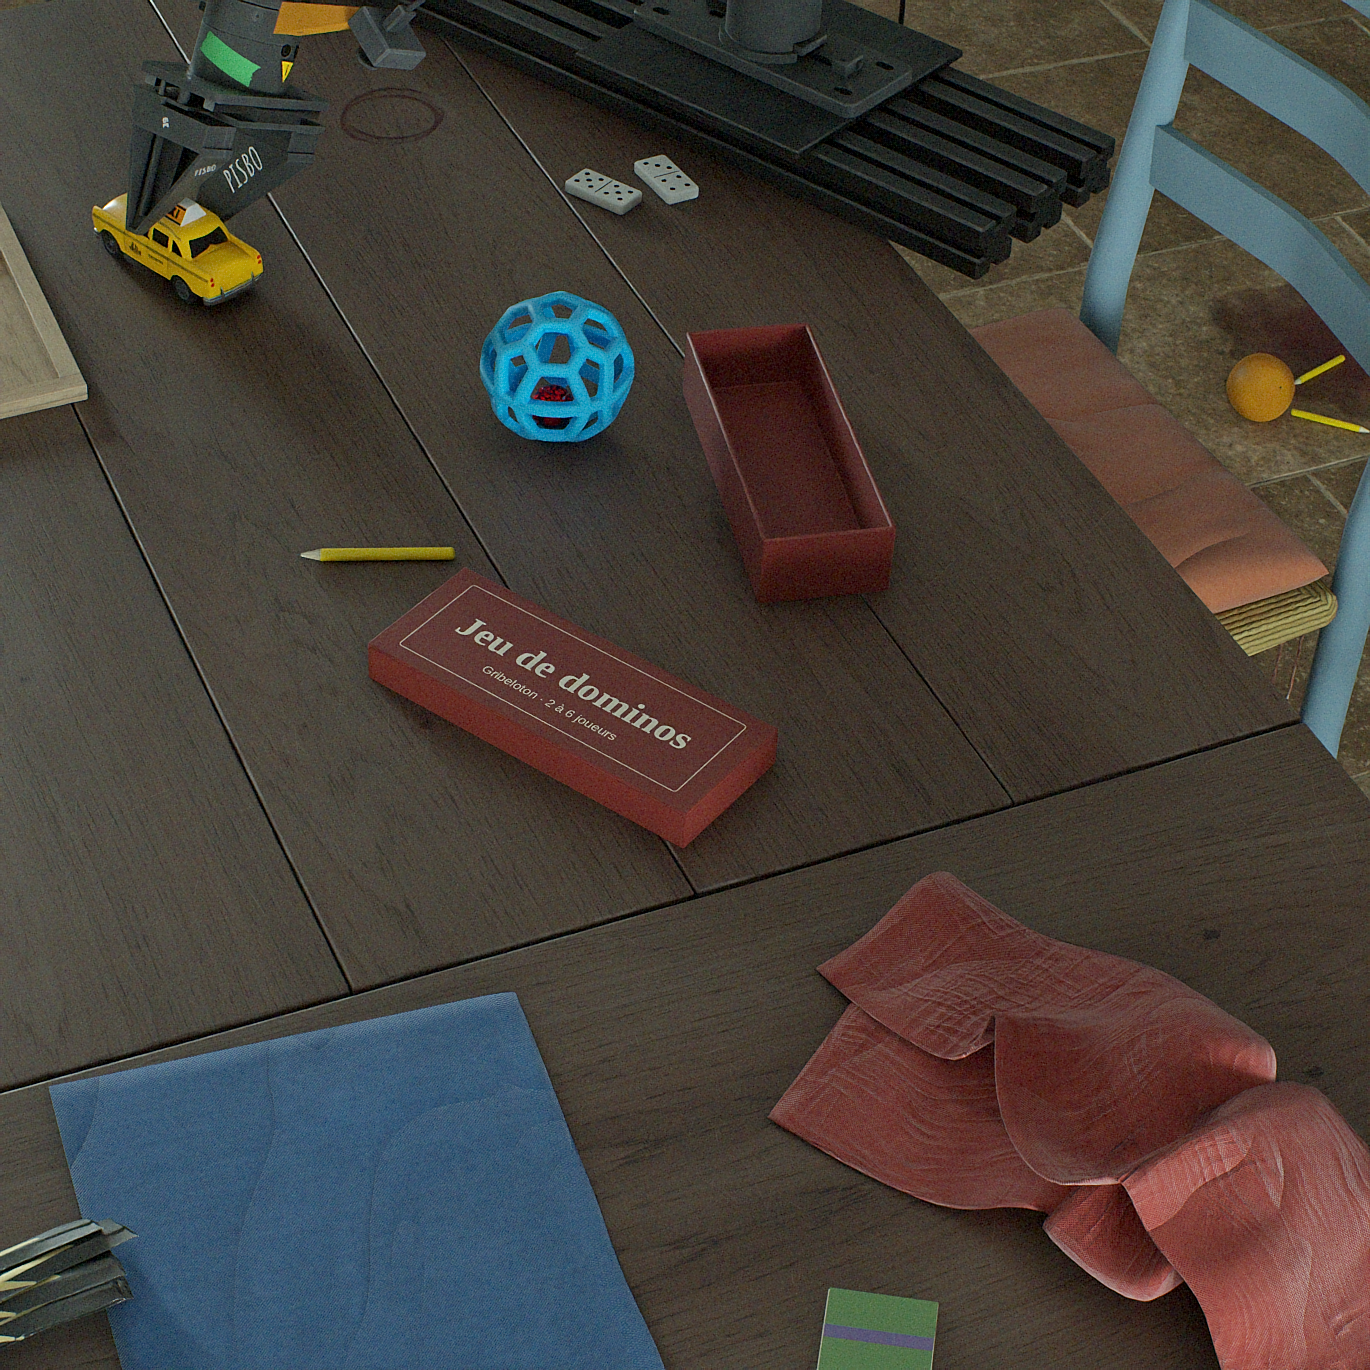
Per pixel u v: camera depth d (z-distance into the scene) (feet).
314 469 5.631
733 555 5.496
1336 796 5.089
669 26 6.595
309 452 5.670
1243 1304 4.107
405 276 6.128
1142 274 10.712
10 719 5.074
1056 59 11.867
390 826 4.927
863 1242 4.335
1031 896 4.877
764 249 6.264
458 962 4.715
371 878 4.835
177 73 5.823
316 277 6.132
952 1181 4.409
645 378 5.897
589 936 4.763
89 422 5.712
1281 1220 4.187
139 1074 4.474
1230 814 5.043
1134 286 10.650
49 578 5.359
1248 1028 4.407
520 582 5.410
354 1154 4.389
